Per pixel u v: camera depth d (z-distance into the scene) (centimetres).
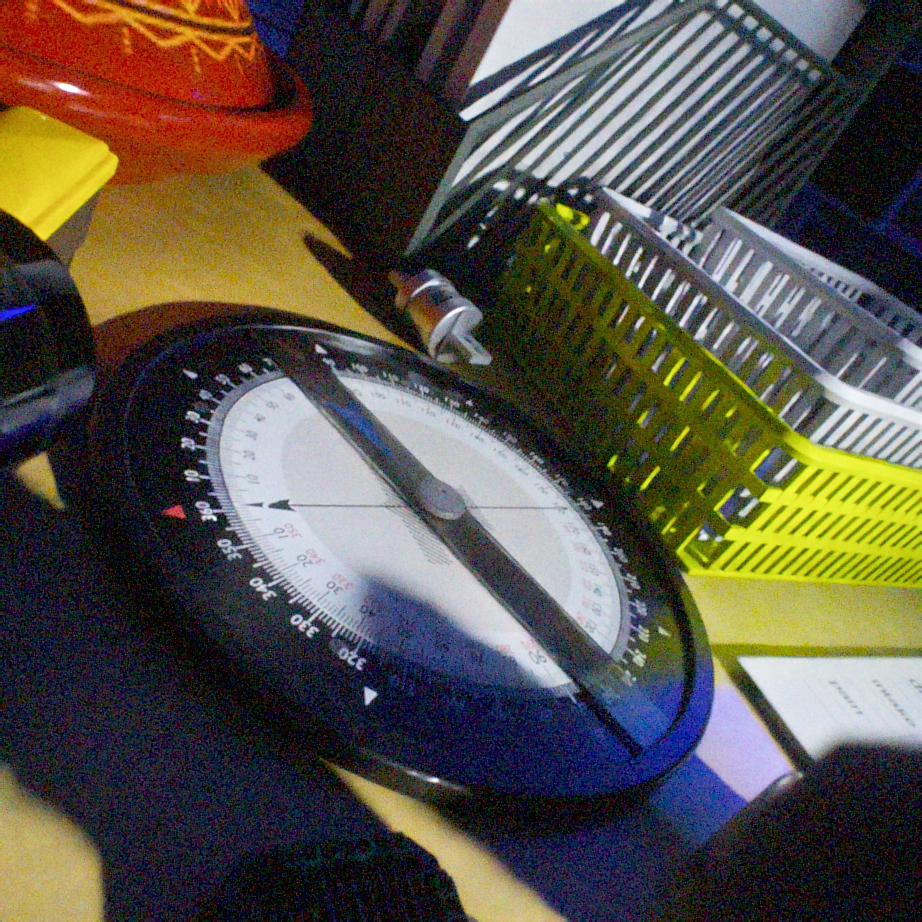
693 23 43.4
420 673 19.9
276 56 43.8
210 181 40.8
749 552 32.8
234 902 13.1
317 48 48.9
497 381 38.4
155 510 19.9
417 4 44.3
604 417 39.4
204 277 32.2
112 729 15.5
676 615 28.1
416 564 23.3
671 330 33.2
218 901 13.1
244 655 17.3
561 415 38.6
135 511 19.1
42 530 18.4
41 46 26.8
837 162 195.2
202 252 33.9
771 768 24.7
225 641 17.4
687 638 27.2
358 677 18.8
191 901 13.8
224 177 42.2
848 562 37.8
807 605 35.4
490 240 46.6
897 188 184.0
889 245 223.4
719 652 28.6
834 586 38.6
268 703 17.0
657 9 41.8
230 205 39.5
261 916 13.1
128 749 15.3
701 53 41.6
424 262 45.5
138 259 30.7
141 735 15.7
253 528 21.1
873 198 187.9
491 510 27.7
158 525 19.5
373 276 41.4
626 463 35.1
